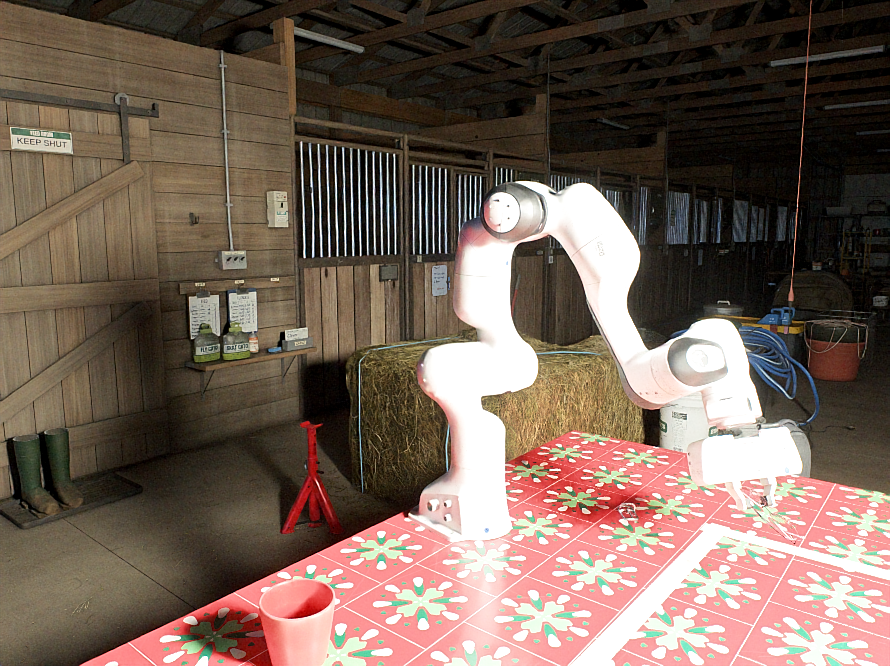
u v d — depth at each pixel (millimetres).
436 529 1327
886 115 12387
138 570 2791
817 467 3999
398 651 952
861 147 16767
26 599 2553
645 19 6649
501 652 949
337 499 3542
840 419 5029
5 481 3492
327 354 5240
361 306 5485
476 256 1221
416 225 8925
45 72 3496
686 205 11215
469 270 1230
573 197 1120
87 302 3725
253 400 4728
